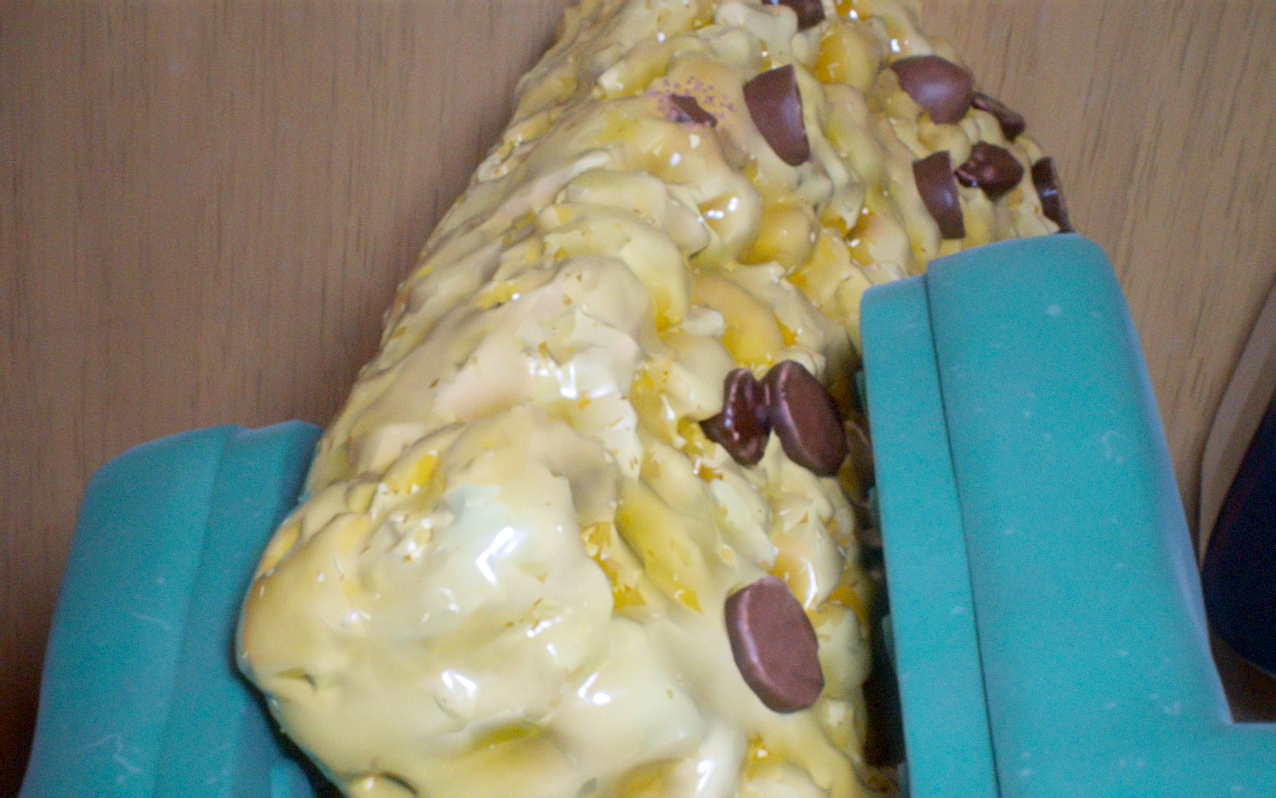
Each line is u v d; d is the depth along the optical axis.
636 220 0.129
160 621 0.119
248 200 0.200
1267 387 0.166
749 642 0.114
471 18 0.188
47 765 0.115
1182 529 0.115
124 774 0.112
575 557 0.109
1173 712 0.098
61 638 0.122
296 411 0.209
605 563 0.113
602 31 0.154
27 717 0.231
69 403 0.213
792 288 0.138
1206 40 0.179
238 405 0.210
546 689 0.108
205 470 0.127
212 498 0.126
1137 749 0.096
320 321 0.204
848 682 0.123
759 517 0.122
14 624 0.226
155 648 0.118
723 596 0.116
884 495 0.112
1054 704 0.099
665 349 0.124
